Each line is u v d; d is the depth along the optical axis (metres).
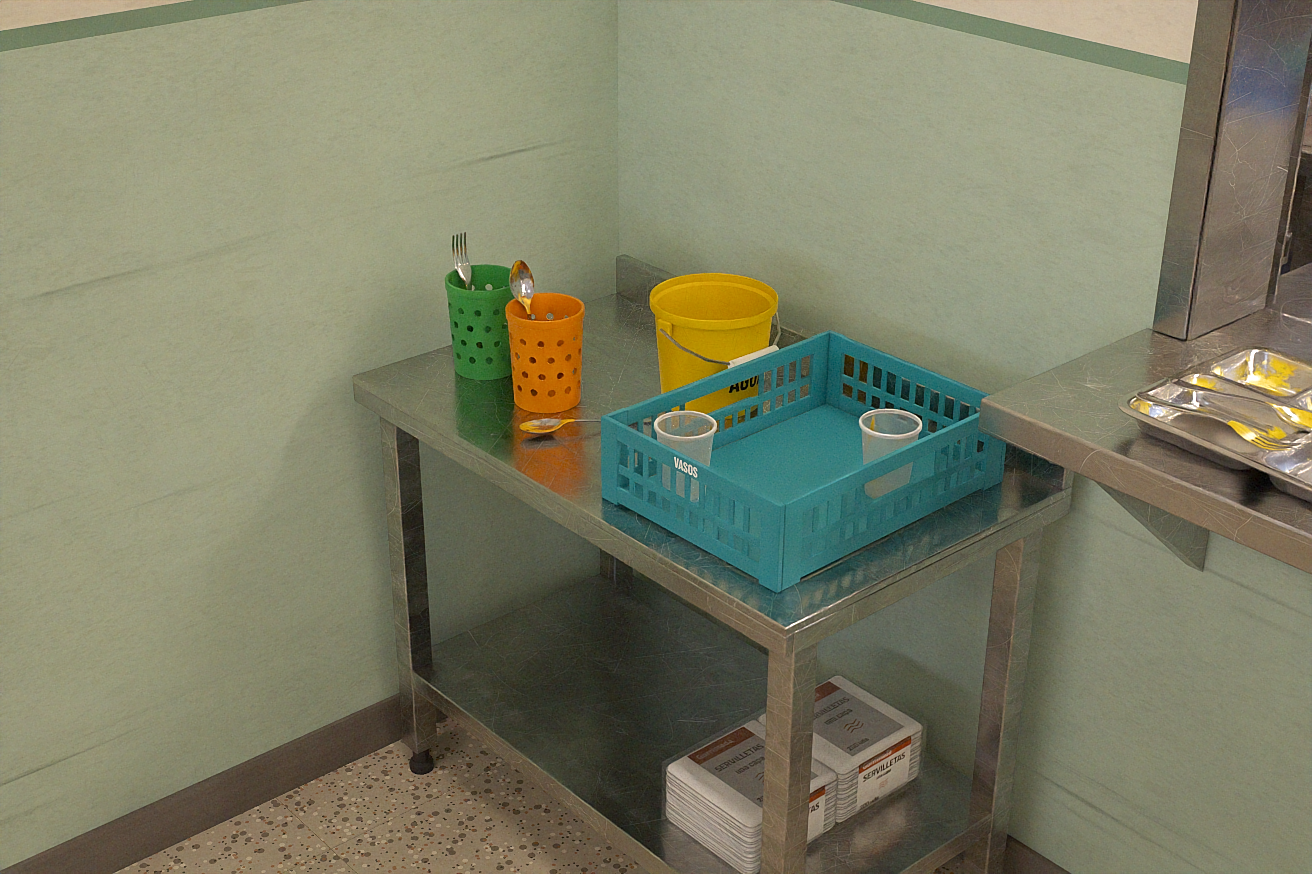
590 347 2.558
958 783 2.423
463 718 2.580
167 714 2.533
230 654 2.571
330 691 2.723
